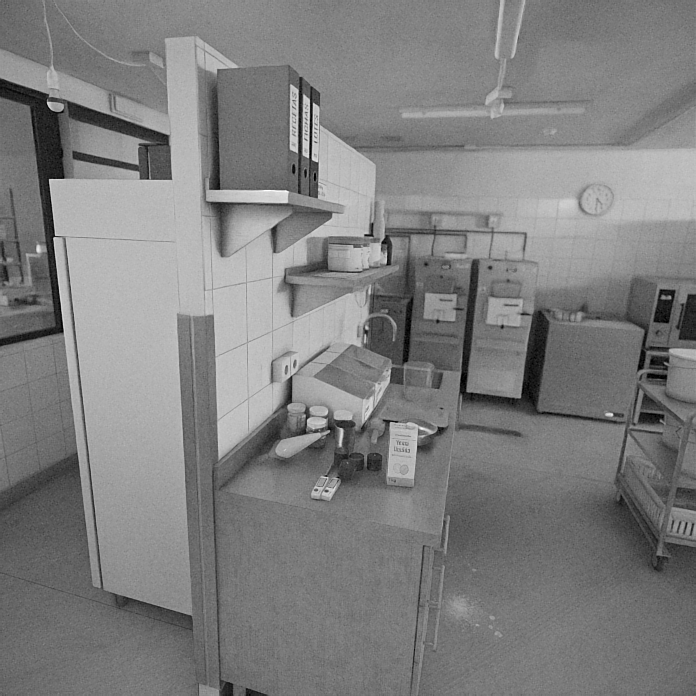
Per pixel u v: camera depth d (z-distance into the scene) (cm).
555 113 304.6
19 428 279.1
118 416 177.0
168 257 155.3
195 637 156.5
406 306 486.1
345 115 359.4
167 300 159.2
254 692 170.0
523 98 298.3
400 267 531.7
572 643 196.0
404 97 306.3
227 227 129.6
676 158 437.6
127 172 602.8
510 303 438.7
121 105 324.8
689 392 252.4
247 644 151.7
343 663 142.3
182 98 115.7
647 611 214.7
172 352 163.5
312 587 139.0
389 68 253.8
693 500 272.3
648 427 430.7
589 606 216.3
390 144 468.1
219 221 129.5
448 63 243.1
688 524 235.1
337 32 210.7
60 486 297.2
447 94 296.2
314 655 144.8
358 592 134.7
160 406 170.3
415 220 515.7
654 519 246.3
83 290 168.2
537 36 206.7
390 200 518.4
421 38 213.6
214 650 155.4
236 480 146.4
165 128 378.8
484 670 182.2
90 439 183.7
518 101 305.2
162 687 170.5
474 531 268.2
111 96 318.6
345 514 130.9
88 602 207.3
